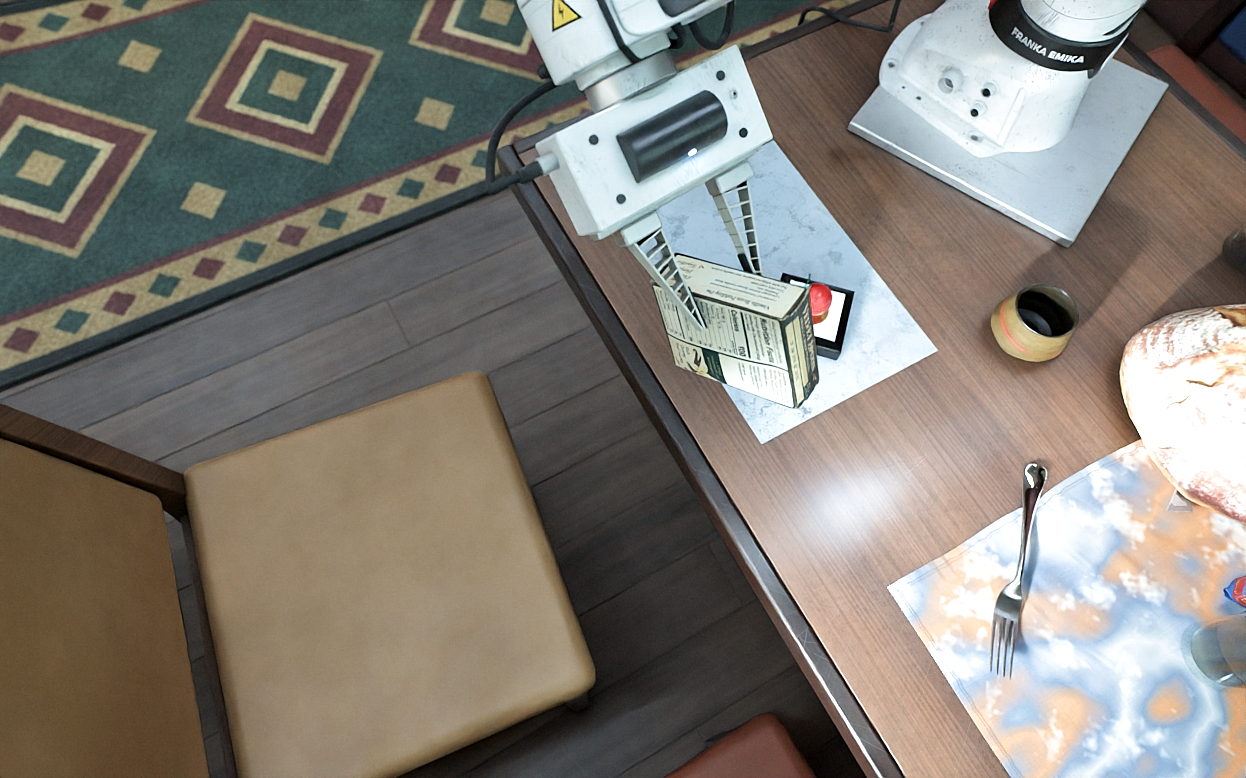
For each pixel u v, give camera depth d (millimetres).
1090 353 848
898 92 957
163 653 873
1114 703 707
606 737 1366
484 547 1014
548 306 1701
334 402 1593
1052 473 792
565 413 1603
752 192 916
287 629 966
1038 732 695
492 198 1808
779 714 1392
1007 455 798
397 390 1609
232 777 952
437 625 974
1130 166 952
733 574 1486
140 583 882
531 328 1678
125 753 766
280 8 2004
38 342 1615
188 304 1663
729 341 567
